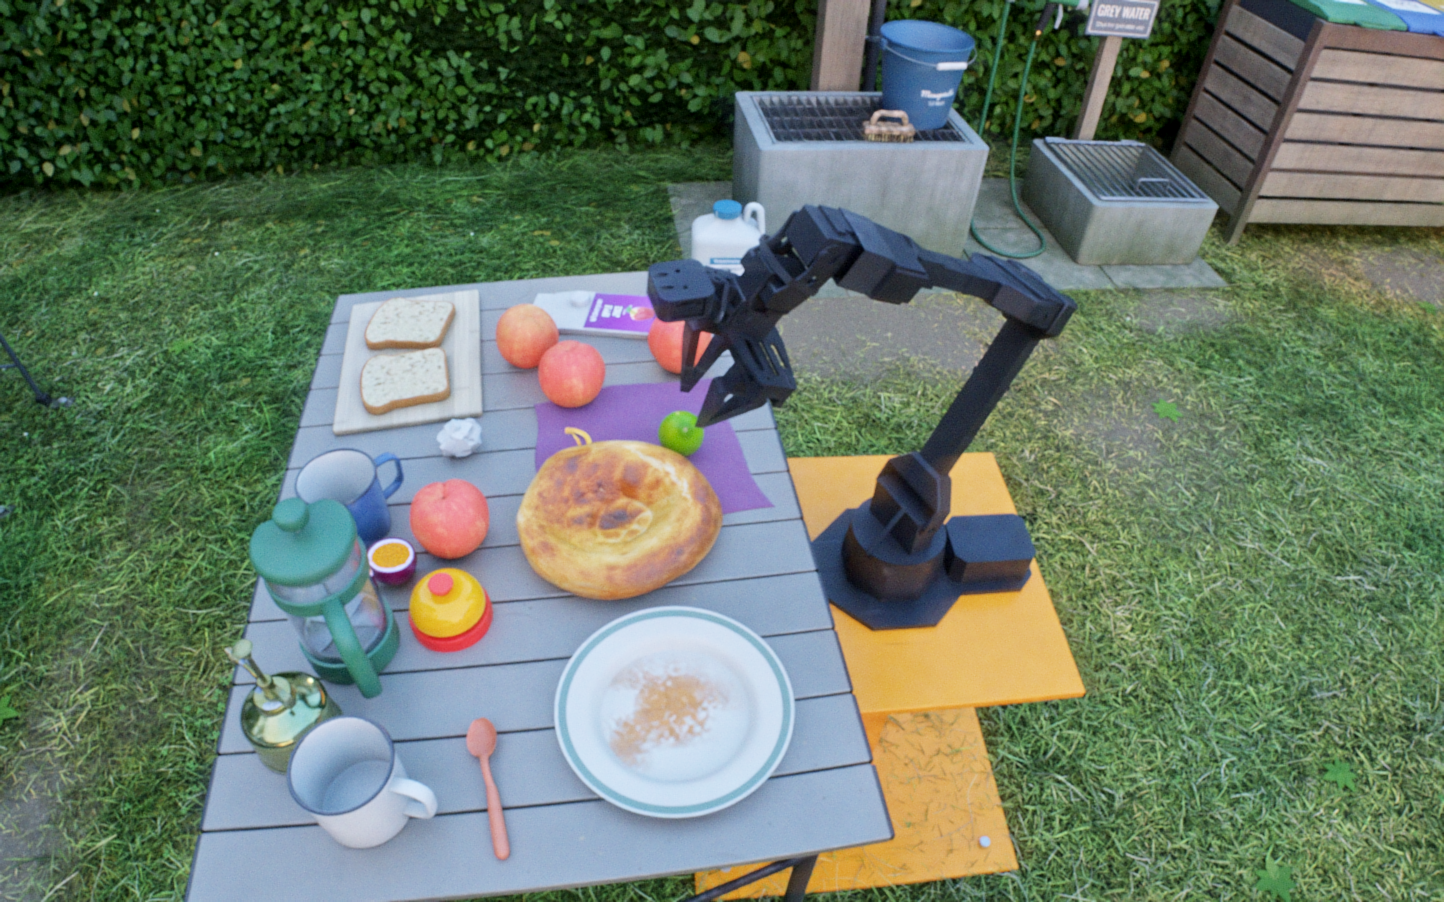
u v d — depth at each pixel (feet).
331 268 8.333
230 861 2.145
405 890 2.139
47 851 4.135
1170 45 10.042
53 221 8.960
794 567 3.011
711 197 9.622
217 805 2.254
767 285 2.296
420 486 3.193
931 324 8.066
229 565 5.646
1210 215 8.782
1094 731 5.081
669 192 9.668
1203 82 9.718
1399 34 7.967
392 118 9.065
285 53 8.560
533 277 8.328
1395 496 6.713
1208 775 4.863
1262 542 6.270
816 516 3.990
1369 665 5.441
